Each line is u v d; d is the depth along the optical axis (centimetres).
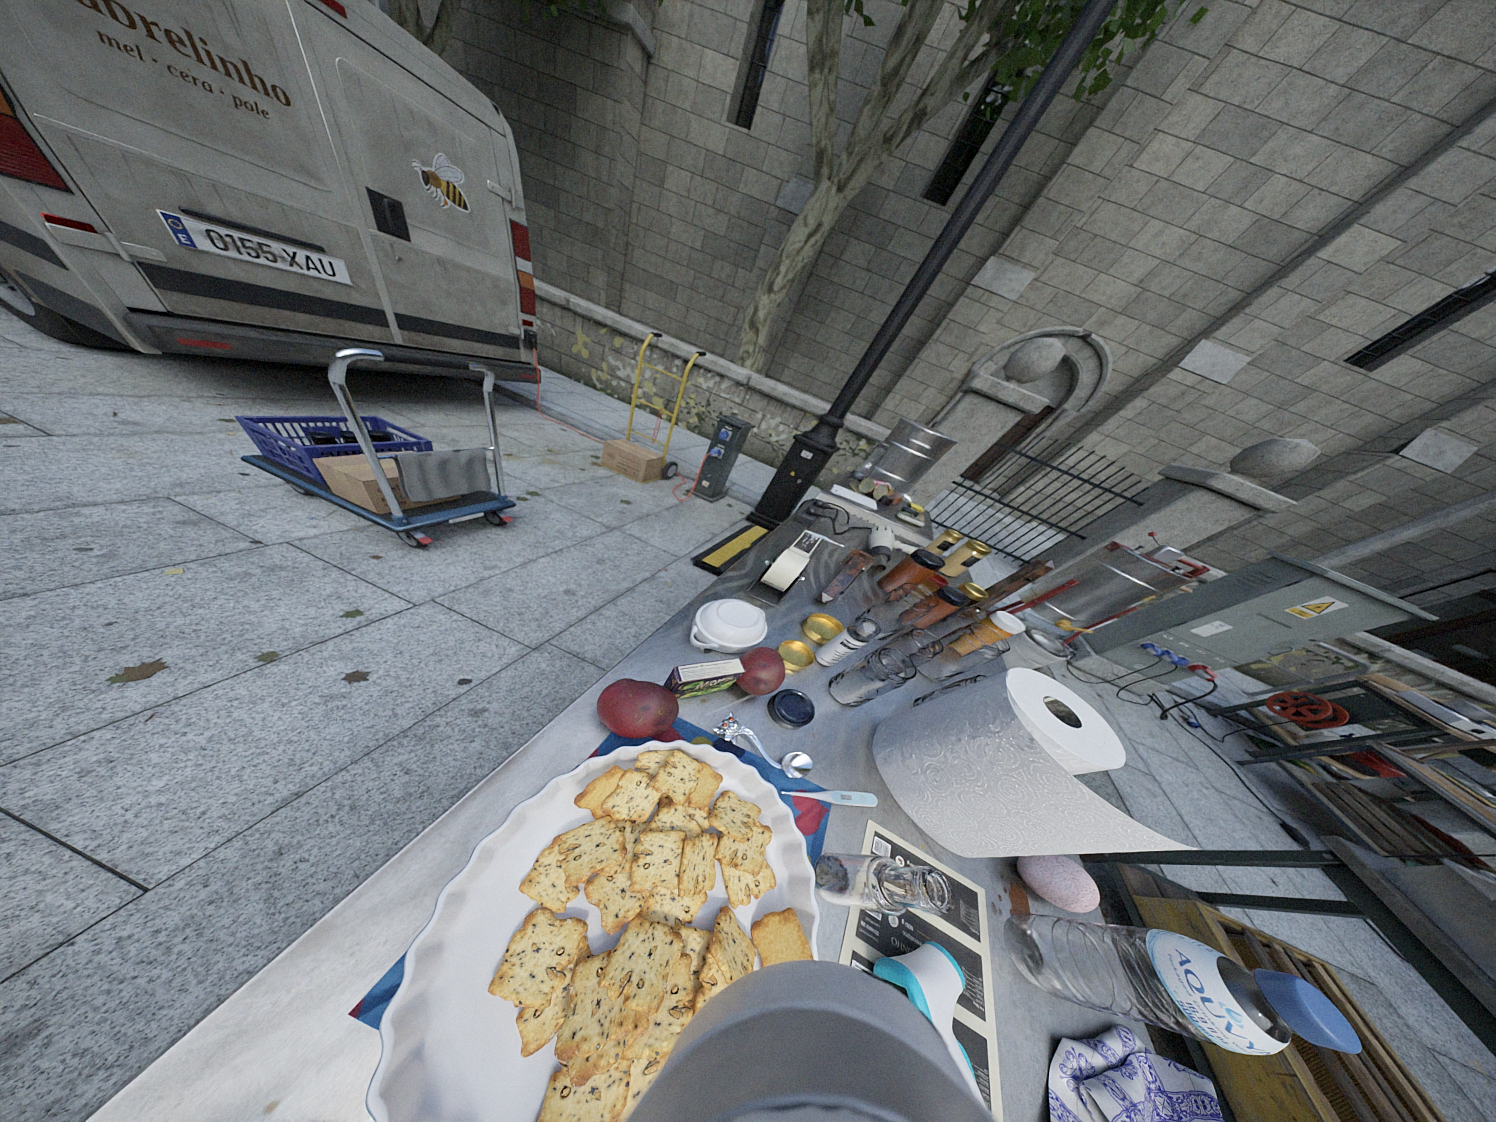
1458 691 314.6
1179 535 302.3
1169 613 225.2
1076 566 200.8
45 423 126.6
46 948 52.6
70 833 61.1
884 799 40.8
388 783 80.2
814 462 223.8
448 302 205.3
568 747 33.9
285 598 105.7
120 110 109.2
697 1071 5.4
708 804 33.5
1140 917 102.9
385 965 20.9
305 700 87.4
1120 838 26.8
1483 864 165.4
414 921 22.5
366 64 136.9
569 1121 18.2
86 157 109.8
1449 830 218.2
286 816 71.0
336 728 85.0
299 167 139.6
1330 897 155.1
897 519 137.7
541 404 304.1
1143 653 235.4
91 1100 45.8
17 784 63.3
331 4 124.1
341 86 135.8
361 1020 19.2
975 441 307.3
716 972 23.5
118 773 68.2
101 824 62.9
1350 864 80.2
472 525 160.2
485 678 106.8
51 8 95.3
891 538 101.9
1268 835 175.8
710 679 39.3
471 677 105.6
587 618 139.1
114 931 55.4
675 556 196.7
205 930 58.1
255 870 64.5
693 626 51.0
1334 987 89.2
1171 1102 26.8
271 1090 17.1
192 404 161.8
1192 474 286.3
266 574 109.6
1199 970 23.2
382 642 105.0
